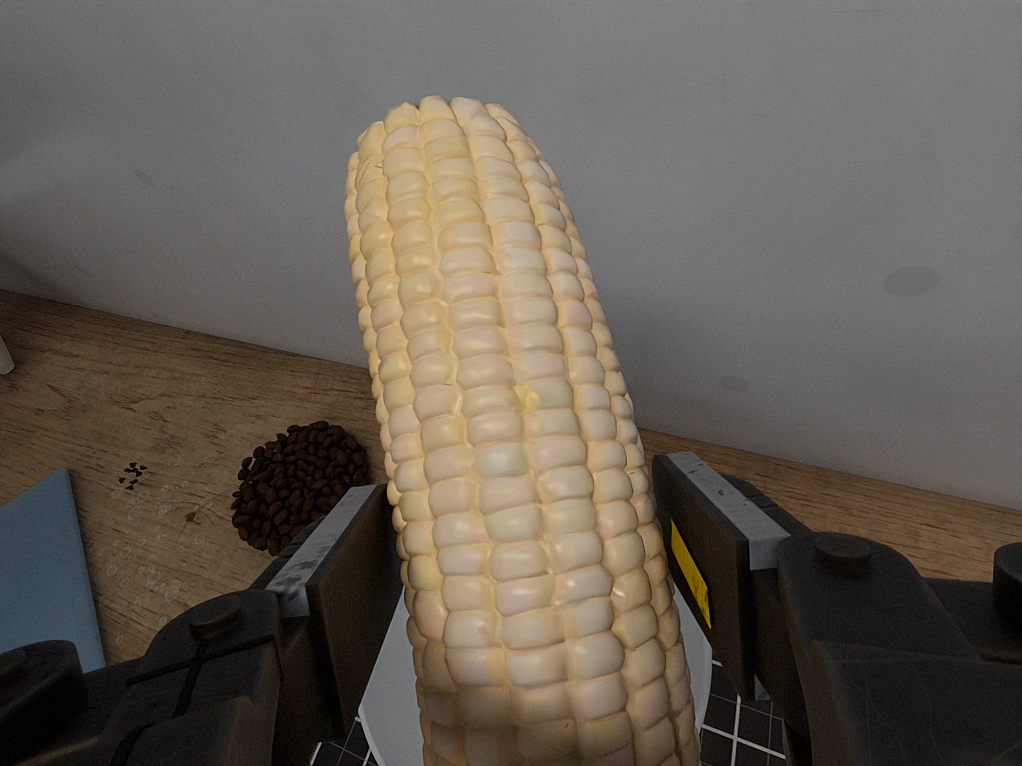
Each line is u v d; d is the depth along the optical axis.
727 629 0.066
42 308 0.505
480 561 0.073
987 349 0.166
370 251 0.090
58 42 0.198
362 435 0.337
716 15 0.116
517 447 0.075
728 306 0.191
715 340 0.209
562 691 0.069
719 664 0.224
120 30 0.182
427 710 0.078
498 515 0.073
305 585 0.061
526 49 0.137
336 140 0.190
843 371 0.198
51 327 0.483
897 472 0.243
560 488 0.074
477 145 0.089
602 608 0.072
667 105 0.137
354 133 0.184
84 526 0.343
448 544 0.075
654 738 0.071
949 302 0.157
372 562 0.081
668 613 0.081
